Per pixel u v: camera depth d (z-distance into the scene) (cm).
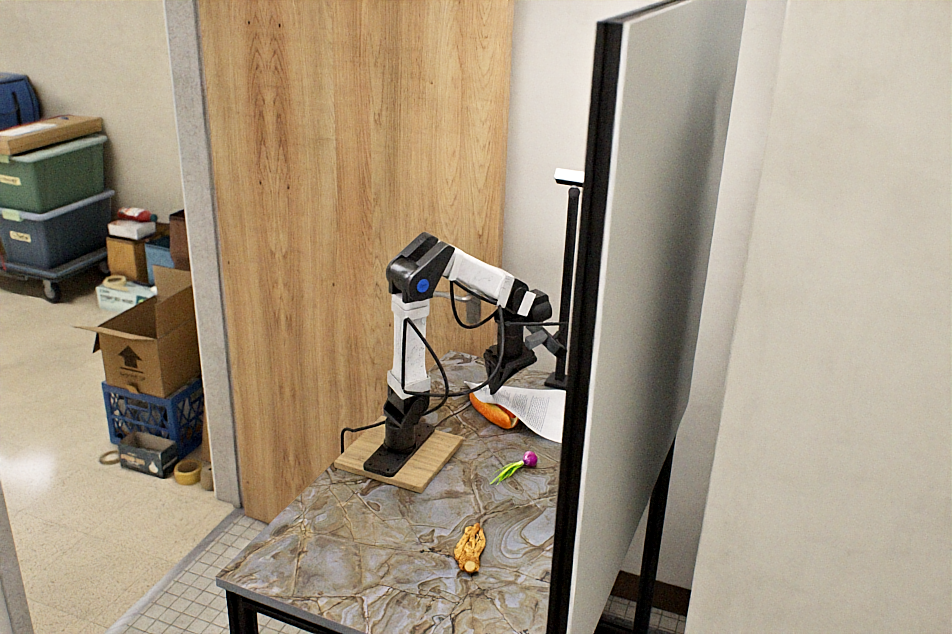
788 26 106.2
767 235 116.2
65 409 367.6
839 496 125.8
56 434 350.1
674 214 136.4
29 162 429.5
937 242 108.8
